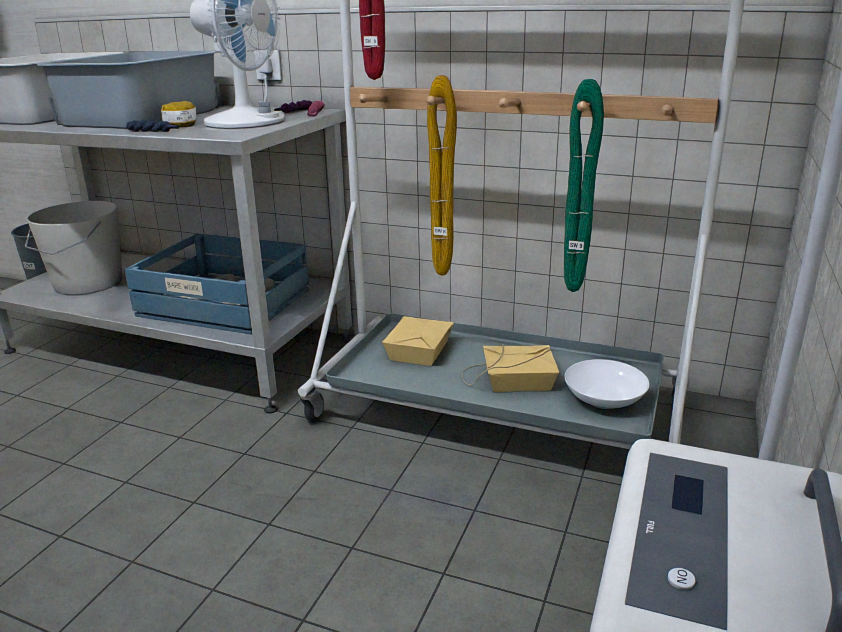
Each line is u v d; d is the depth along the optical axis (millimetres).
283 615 1269
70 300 2144
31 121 1905
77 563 1392
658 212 1805
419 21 1841
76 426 1856
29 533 1473
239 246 2199
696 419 1834
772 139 1637
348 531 1472
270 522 1501
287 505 1552
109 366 2165
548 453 1712
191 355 2225
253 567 1380
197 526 1492
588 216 1602
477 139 1910
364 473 1654
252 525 1493
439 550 1416
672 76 1666
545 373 1701
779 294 1737
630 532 686
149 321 1989
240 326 1895
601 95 1497
